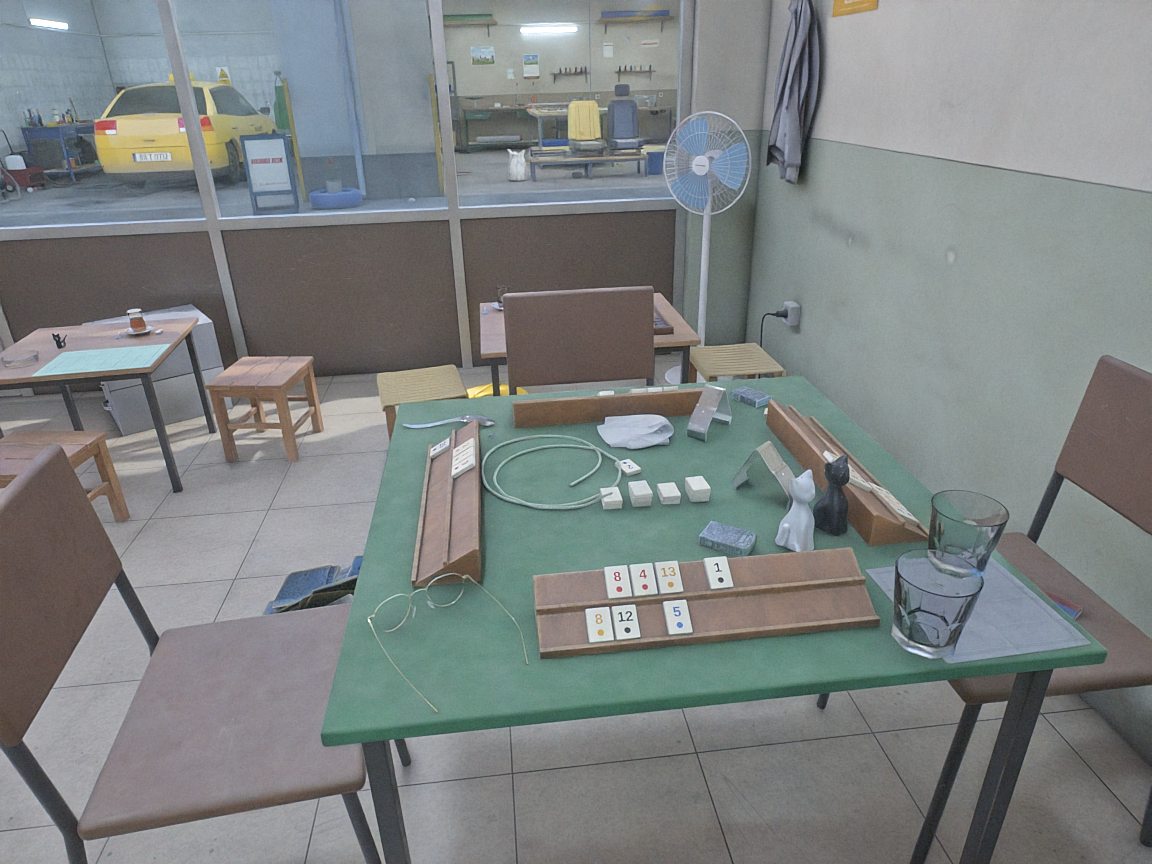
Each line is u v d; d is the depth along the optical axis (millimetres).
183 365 3221
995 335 1918
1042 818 1439
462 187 10460
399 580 972
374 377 3723
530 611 908
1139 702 1554
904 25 2223
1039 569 1425
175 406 3255
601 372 1973
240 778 1042
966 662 809
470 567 955
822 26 2744
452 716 760
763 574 897
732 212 3554
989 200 1904
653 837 1426
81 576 1132
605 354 1959
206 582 2207
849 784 1520
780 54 3139
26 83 12407
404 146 9359
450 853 1408
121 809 1003
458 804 1503
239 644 1295
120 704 1775
